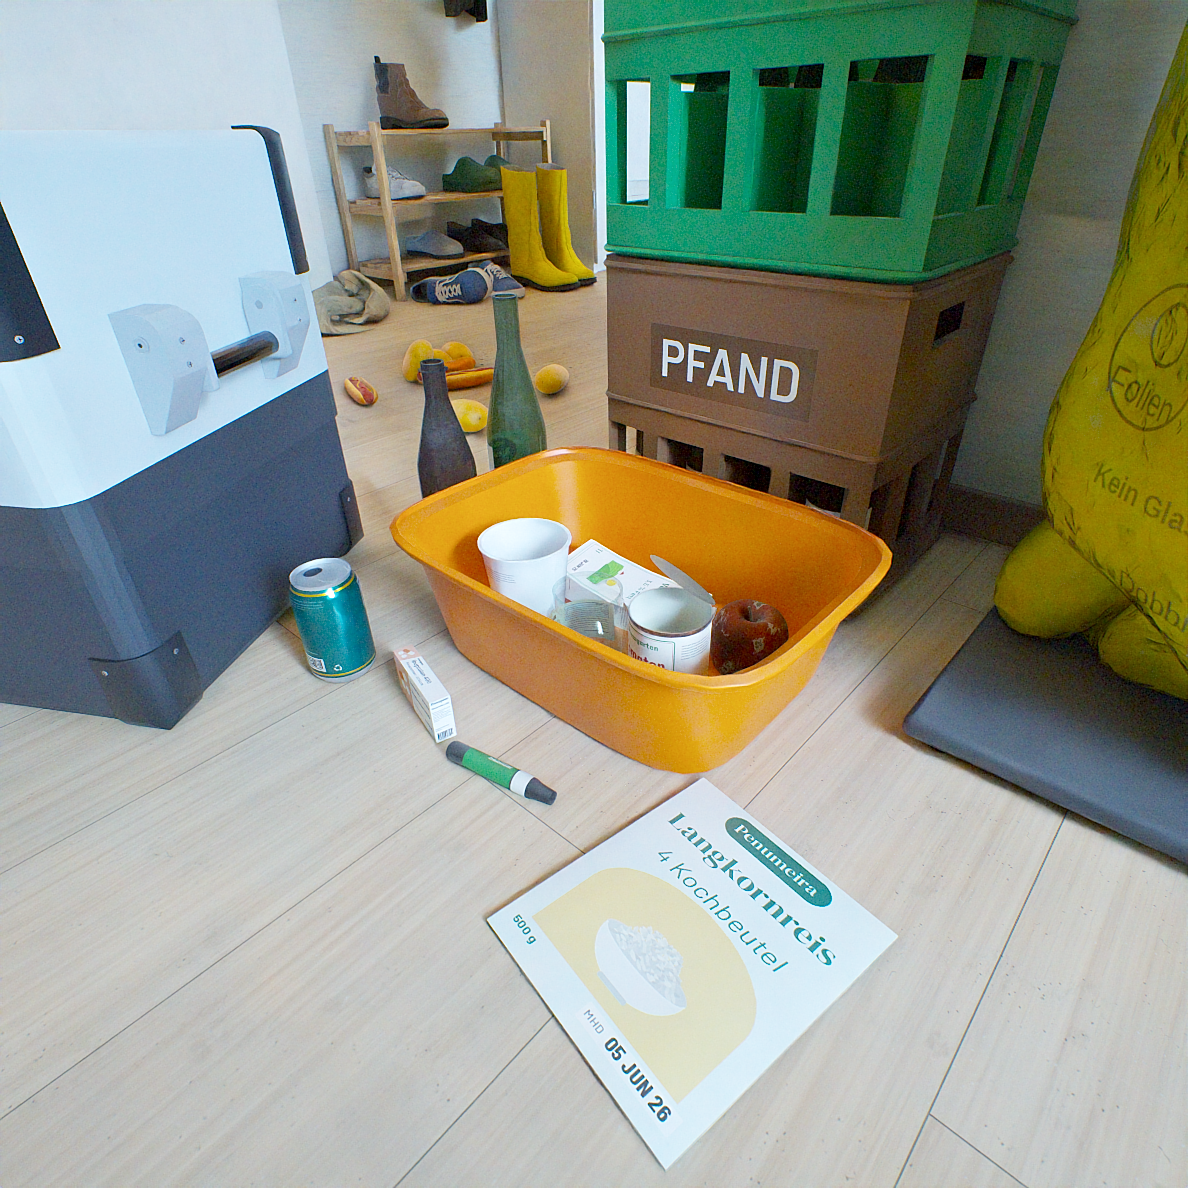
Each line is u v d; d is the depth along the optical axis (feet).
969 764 2.025
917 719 2.025
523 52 8.583
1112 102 2.312
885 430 2.228
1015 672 2.184
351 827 1.887
